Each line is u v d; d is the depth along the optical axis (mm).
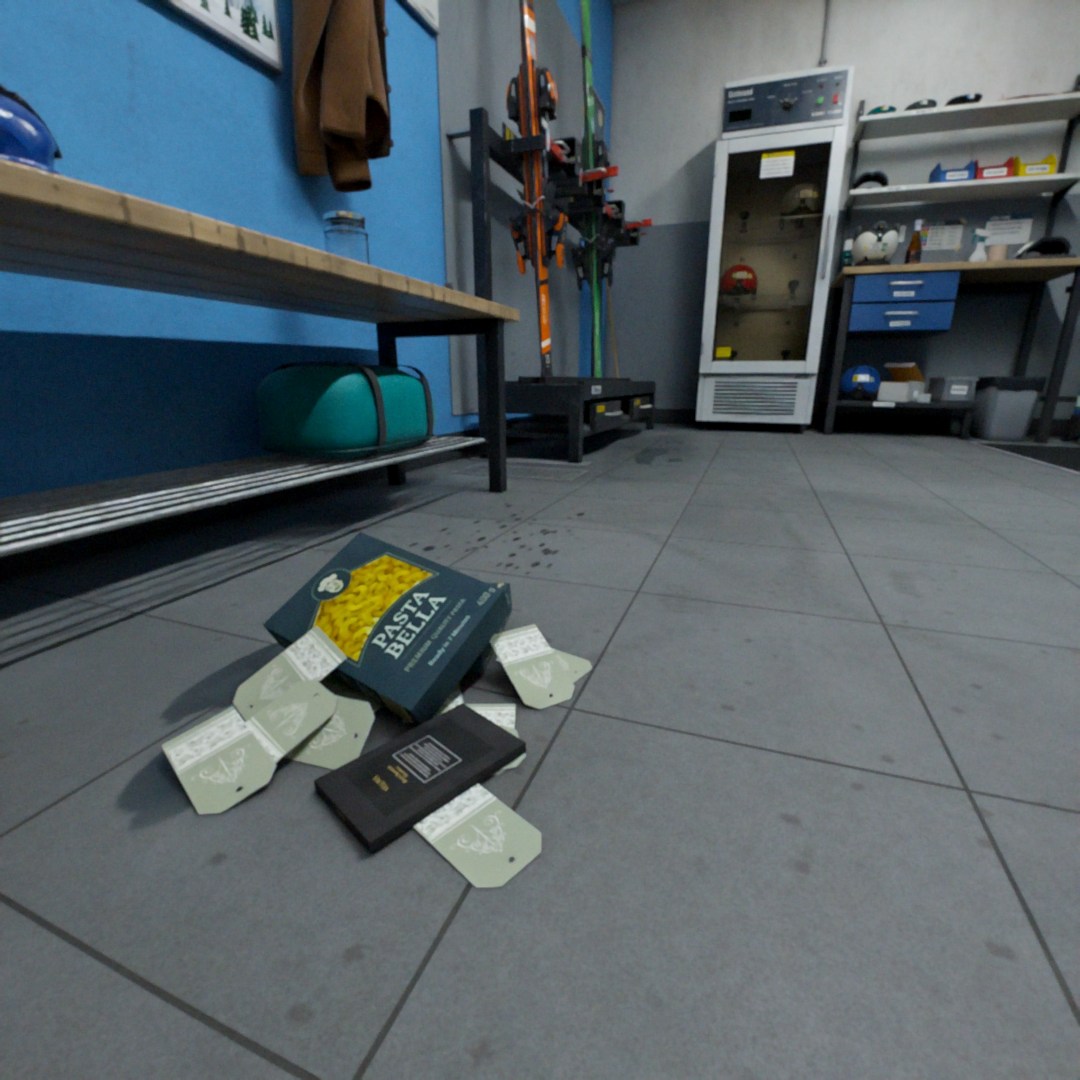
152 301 954
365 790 370
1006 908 293
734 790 385
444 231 1786
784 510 1226
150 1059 226
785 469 1801
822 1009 247
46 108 774
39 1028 235
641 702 492
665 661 564
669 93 3228
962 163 2843
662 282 3536
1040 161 2658
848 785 388
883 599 723
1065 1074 218
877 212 3035
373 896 304
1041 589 756
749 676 535
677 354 3626
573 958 271
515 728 455
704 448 2360
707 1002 251
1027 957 267
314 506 1263
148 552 923
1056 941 274
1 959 264
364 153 1256
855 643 601
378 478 1610
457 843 338
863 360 3260
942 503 1302
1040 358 2953
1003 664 554
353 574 539
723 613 681
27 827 347
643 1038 236
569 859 329
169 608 693
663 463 1925
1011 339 2977
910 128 2773
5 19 716
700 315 3511
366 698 494
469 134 1723
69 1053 227
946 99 2792
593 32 2919
